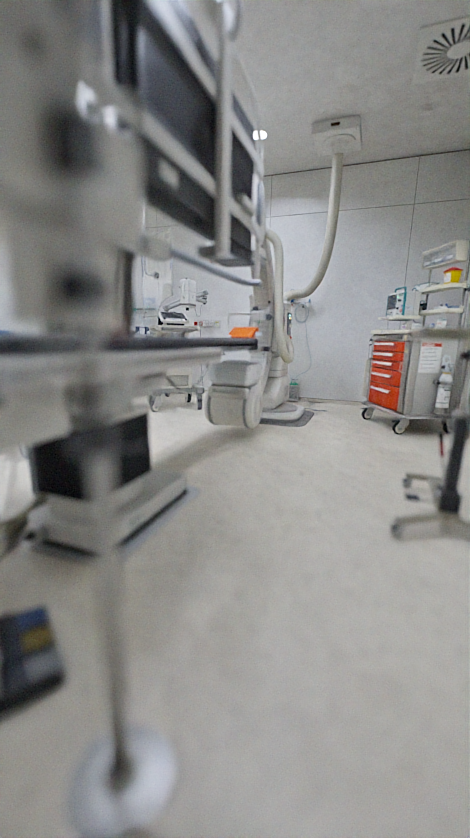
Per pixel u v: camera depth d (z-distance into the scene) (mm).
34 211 503
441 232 4311
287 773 759
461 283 3301
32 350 950
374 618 1187
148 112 1224
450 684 964
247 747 806
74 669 983
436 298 4464
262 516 1847
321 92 3189
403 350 3420
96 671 979
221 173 1668
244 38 2633
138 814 683
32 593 1266
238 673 982
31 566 1412
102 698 907
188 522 1771
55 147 479
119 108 1075
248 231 2237
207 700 907
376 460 2747
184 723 853
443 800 721
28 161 457
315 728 848
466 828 680
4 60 417
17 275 468
